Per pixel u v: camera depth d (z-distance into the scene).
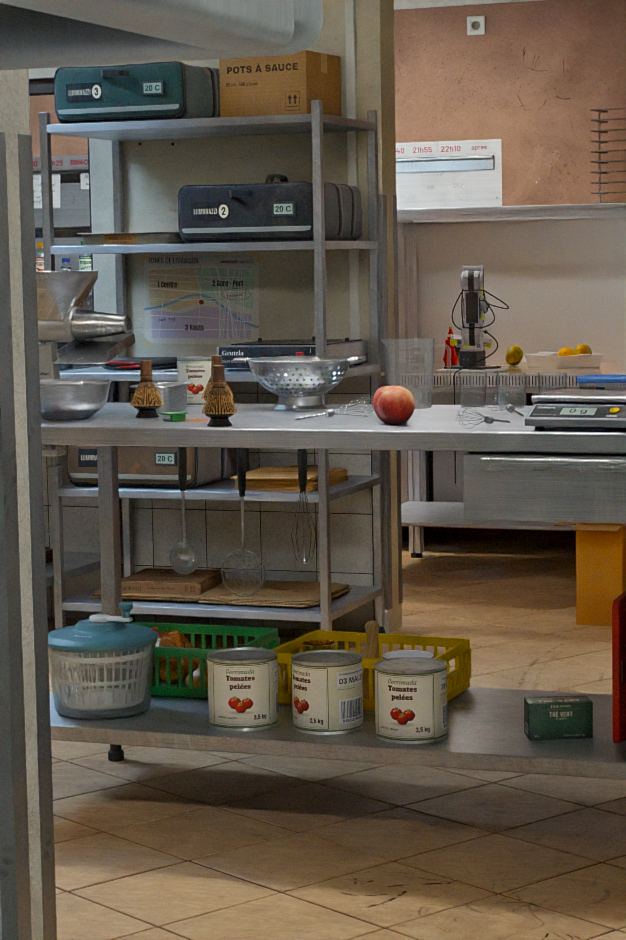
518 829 4.544
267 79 6.395
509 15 9.205
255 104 6.420
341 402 6.877
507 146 9.268
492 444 4.146
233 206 6.368
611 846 4.403
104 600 5.186
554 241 8.343
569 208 7.526
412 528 8.610
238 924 3.934
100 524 5.168
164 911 4.021
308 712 4.457
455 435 4.171
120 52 0.384
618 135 9.094
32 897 3.264
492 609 7.343
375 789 4.905
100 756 5.281
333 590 6.703
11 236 3.161
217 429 4.349
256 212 6.347
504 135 9.268
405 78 9.398
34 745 3.261
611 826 4.555
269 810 4.737
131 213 7.071
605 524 7.095
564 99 9.159
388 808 4.736
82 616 7.290
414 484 8.599
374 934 3.861
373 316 6.773
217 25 0.338
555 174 9.207
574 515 4.108
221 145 6.933
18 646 3.203
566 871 4.231
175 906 4.050
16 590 3.193
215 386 4.392
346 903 4.049
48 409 4.608
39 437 3.255
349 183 6.765
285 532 6.994
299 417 4.536
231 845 4.462
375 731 4.471
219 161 6.942
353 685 4.463
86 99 6.503
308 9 0.374
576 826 4.560
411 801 4.791
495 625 7.028
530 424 4.136
